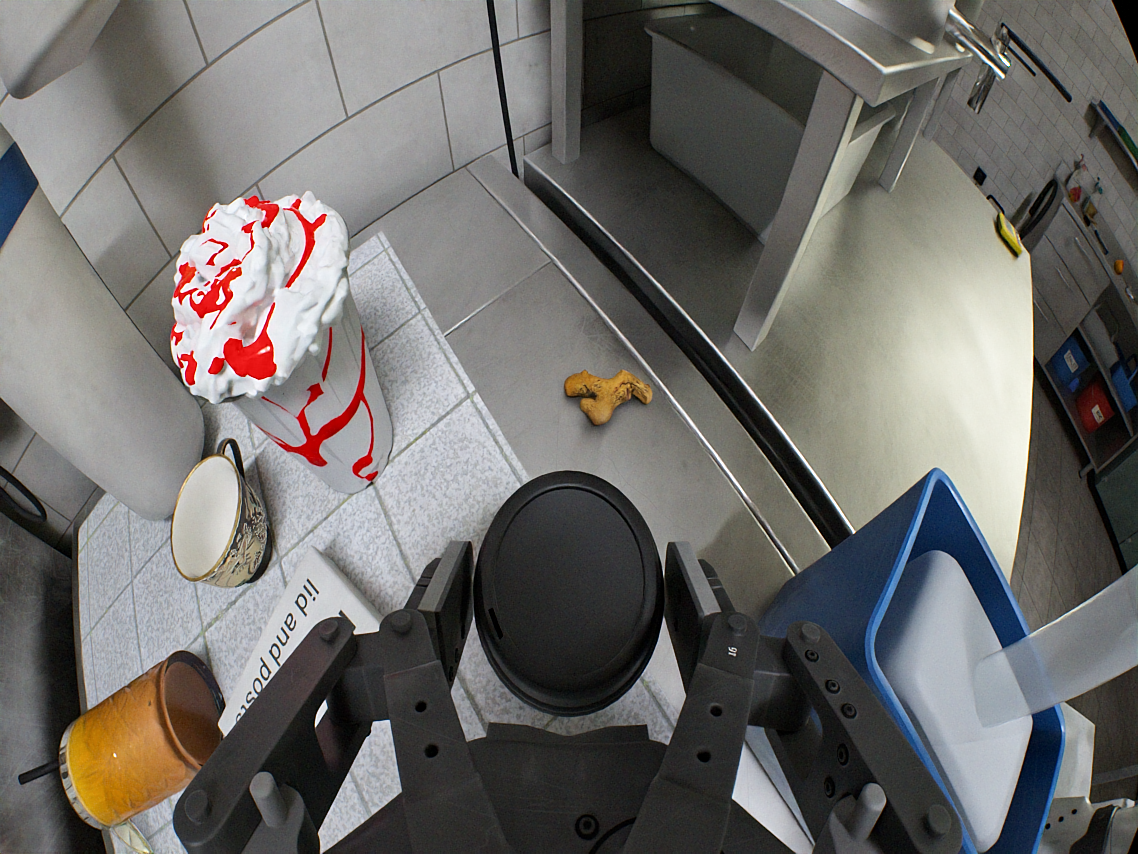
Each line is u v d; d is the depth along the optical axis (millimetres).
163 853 144
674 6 432
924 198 446
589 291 312
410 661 81
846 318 330
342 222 163
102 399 150
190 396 243
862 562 123
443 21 301
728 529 236
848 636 98
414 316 306
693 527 238
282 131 270
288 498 249
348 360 181
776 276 257
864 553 127
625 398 264
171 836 151
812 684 69
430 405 274
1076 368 1058
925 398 294
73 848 113
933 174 491
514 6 330
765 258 259
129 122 164
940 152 547
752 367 307
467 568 128
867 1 166
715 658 79
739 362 309
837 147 173
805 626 81
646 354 288
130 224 205
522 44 365
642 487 249
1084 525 990
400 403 275
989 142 1348
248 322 126
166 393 207
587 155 425
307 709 68
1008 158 1258
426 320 304
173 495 219
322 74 264
